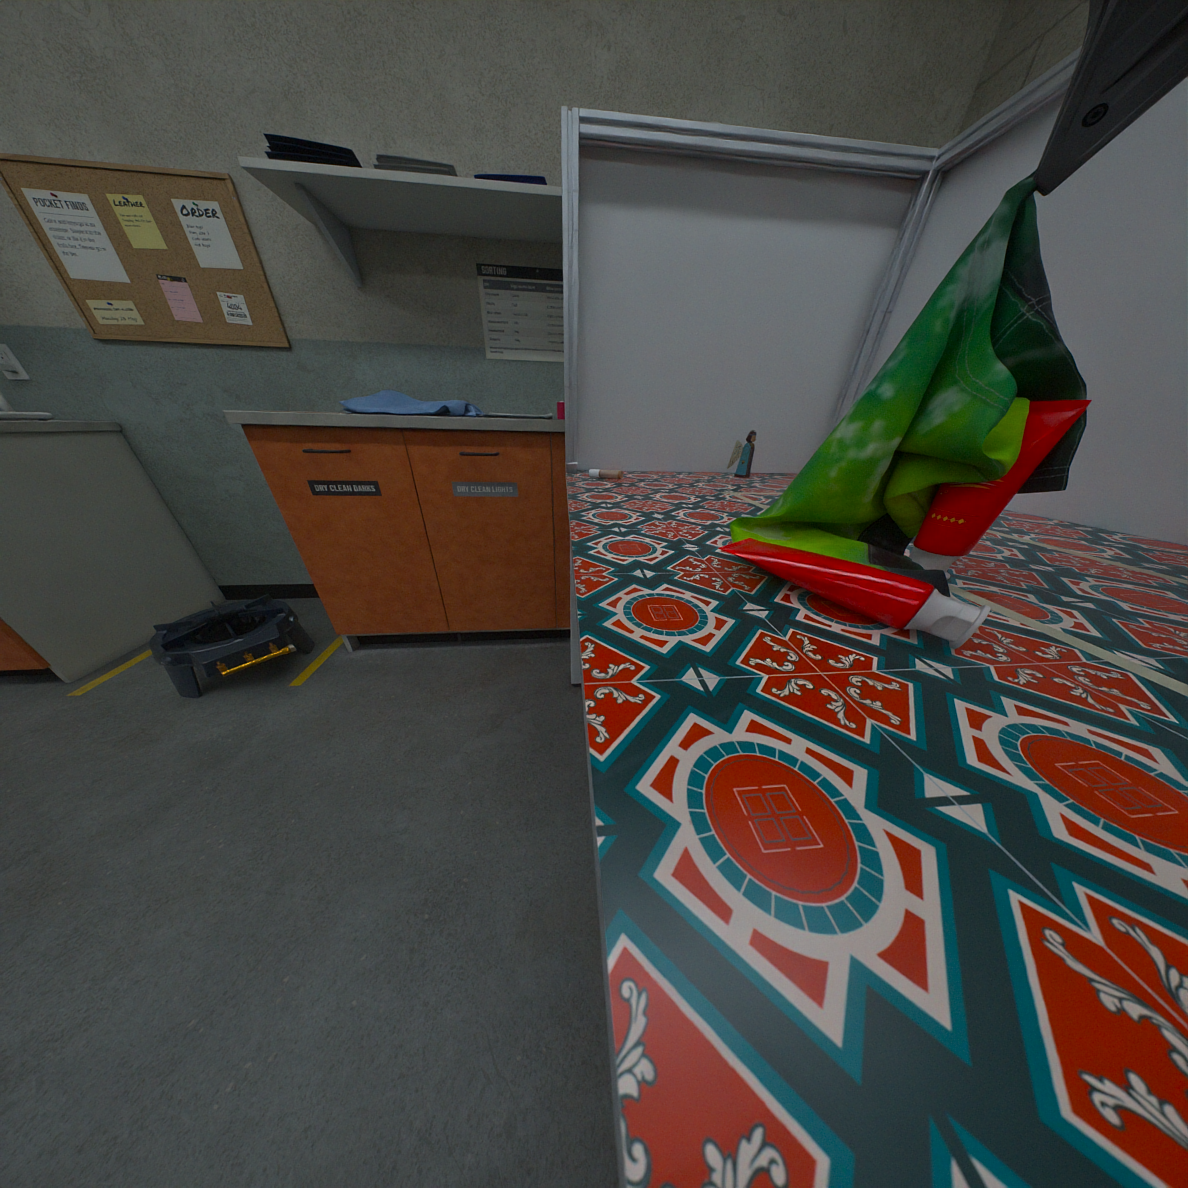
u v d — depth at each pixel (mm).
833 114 1039
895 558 273
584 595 237
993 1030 68
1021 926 83
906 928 82
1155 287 402
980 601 243
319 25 878
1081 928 83
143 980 548
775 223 654
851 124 1053
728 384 790
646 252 659
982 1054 66
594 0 897
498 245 1119
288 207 1034
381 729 1001
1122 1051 66
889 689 158
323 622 1513
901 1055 65
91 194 980
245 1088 463
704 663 172
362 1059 486
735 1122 59
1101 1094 62
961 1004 71
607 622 205
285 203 1029
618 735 131
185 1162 416
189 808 788
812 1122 59
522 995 544
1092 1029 69
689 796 110
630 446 841
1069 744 132
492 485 1032
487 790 844
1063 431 212
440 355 1255
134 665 1226
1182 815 109
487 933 609
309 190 894
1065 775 120
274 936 599
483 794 835
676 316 715
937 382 243
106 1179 406
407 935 604
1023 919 84
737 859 94
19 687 1116
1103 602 247
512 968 571
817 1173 55
